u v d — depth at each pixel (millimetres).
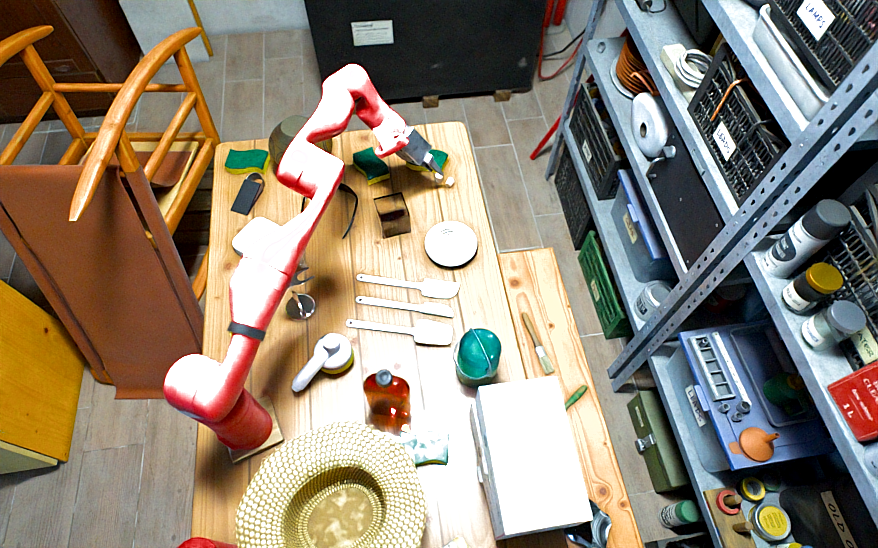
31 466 1741
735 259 1227
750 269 1184
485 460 1036
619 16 2472
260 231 1381
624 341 2151
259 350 1260
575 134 2179
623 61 1742
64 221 1488
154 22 2632
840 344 1068
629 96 1761
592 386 1614
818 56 998
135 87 1389
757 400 1444
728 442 1388
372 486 1115
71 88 1708
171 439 1888
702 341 1492
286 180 961
